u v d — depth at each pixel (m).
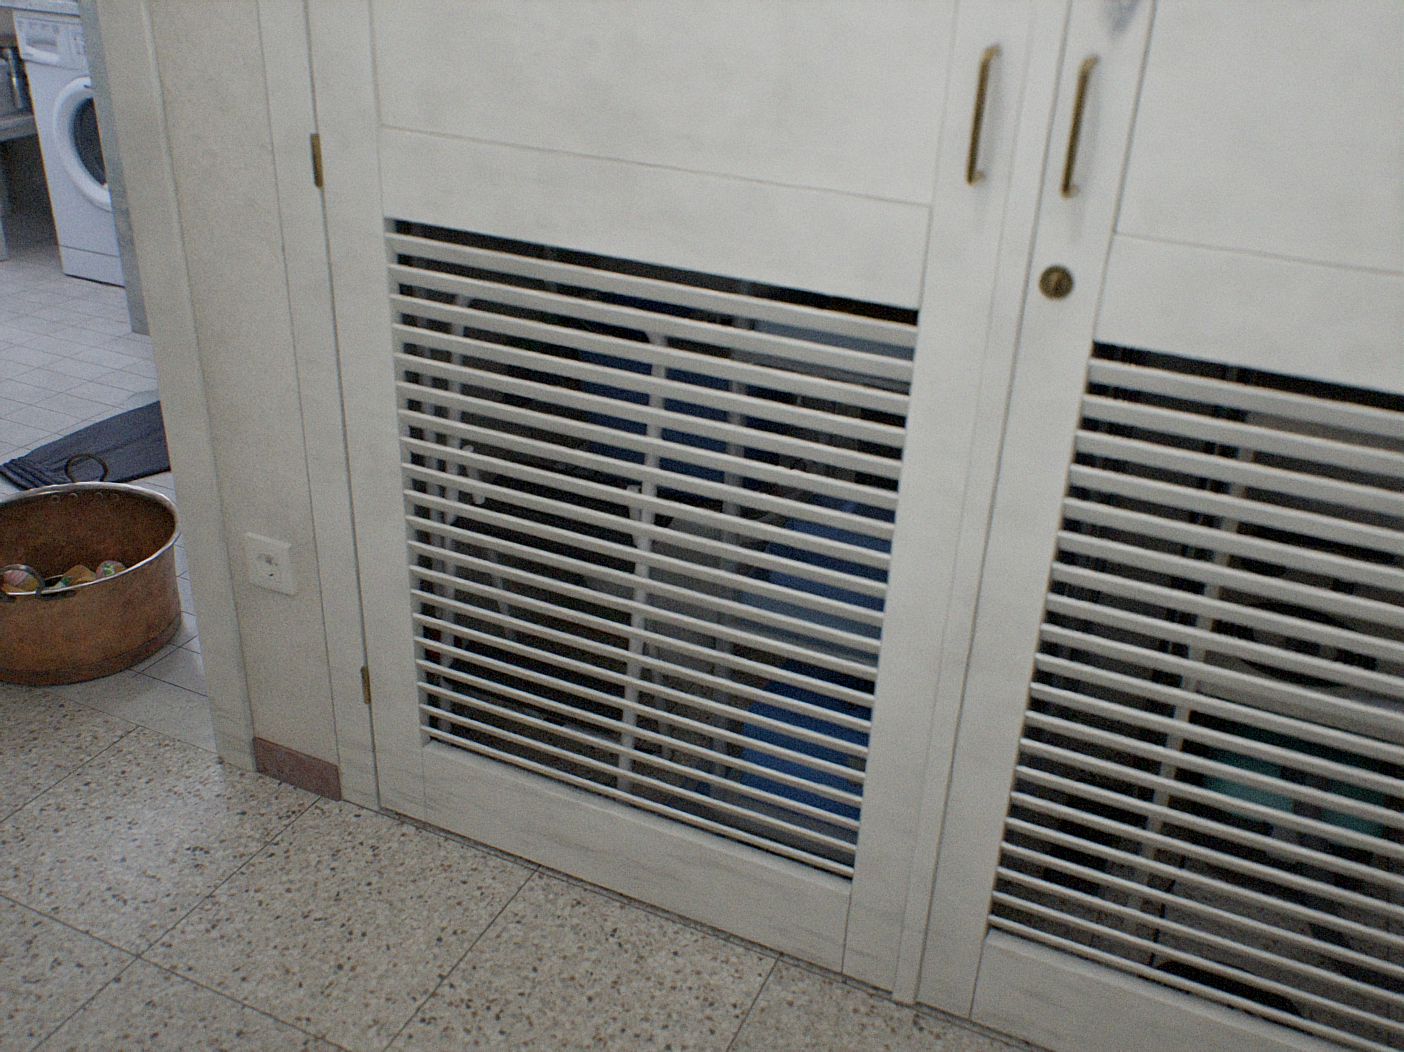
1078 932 1.971
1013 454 1.440
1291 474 1.329
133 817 2.111
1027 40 1.264
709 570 1.678
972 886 1.703
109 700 2.384
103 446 3.289
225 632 2.100
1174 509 2.269
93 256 4.412
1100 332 1.347
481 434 1.747
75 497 2.650
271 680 2.122
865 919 1.802
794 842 1.911
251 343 1.843
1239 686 1.456
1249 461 1.622
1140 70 1.235
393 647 1.975
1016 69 1.279
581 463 1.710
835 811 1.910
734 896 1.888
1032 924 1.981
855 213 1.404
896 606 1.580
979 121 1.273
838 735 1.877
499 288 1.636
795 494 2.325
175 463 2.003
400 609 1.936
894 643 1.602
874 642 1.618
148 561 2.396
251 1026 1.758
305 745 2.153
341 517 1.907
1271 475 1.337
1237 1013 1.638
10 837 2.059
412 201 1.635
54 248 4.782
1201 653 1.750
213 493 1.981
